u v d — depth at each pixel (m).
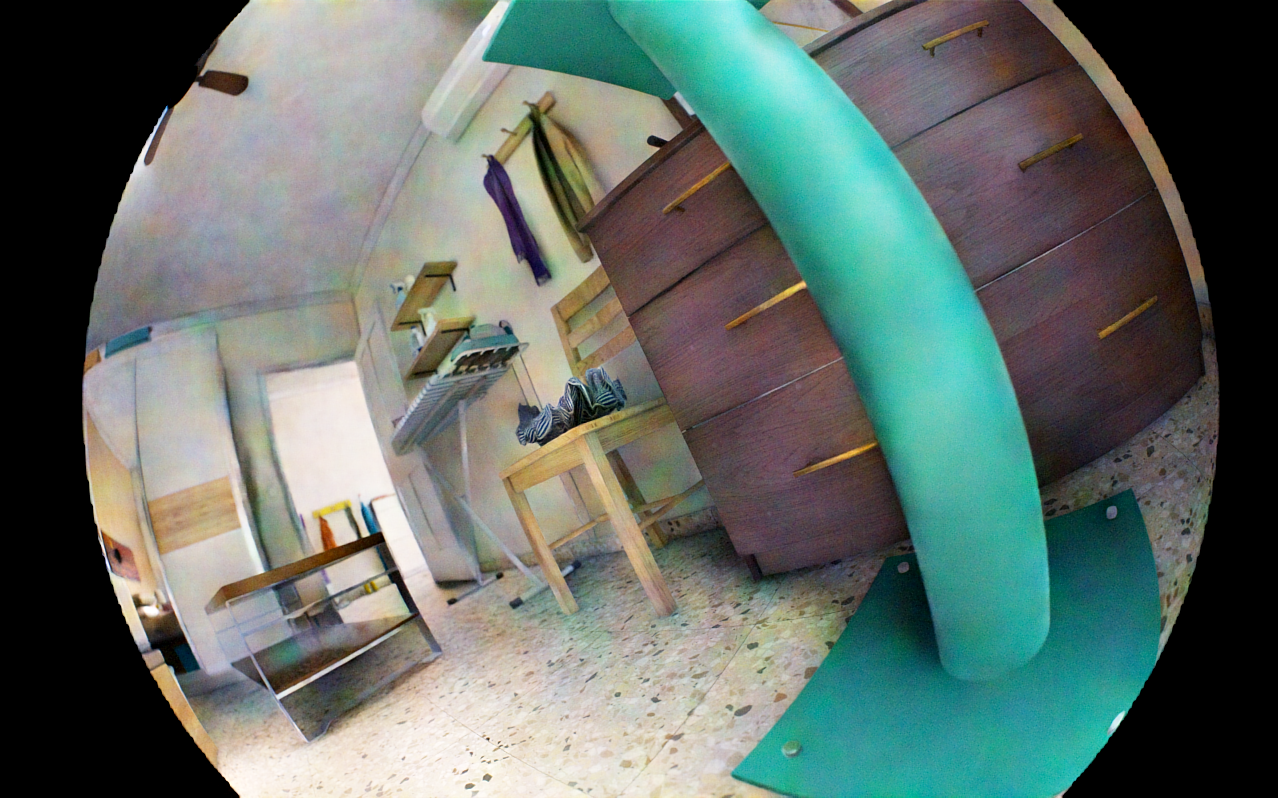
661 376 0.822
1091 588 0.213
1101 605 0.182
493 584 1.942
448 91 1.507
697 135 0.669
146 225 0.733
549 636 0.955
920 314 0.245
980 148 0.400
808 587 0.667
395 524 4.158
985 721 0.190
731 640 0.614
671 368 0.805
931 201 0.477
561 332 1.468
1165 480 0.196
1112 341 0.330
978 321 0.239
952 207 0.459
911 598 0.448
